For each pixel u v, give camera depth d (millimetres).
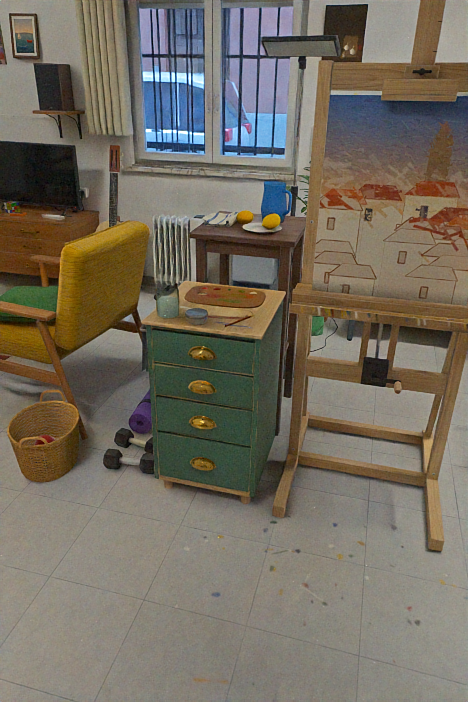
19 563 1844
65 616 1667
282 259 2151
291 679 1505
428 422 2404
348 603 1722
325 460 2270
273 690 1478
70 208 3994
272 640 1606
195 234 2182
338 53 2332
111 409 2700
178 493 2160
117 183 3879
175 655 1560
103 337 3448
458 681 1512
